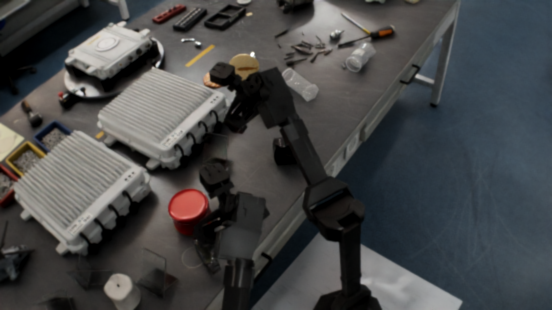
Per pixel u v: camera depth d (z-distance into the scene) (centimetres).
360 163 244.0
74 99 157.5
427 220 216.8
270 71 90.8
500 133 254.7
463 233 210.2
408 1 194.8
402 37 175.2
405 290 122.9
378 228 215.6
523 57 307.8
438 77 255.0
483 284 190.8
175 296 105.1
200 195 117.1
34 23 349.8
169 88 143.5
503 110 268.4
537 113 265.6
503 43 320.4
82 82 161.3
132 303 101.6
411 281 124.7
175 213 113.5
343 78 158.1
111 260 112.3
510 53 311.2
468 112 268.0
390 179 235.6
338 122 143.0
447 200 224.2
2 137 147.7
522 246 202.1
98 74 152.9
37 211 113.5
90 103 156.7
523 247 201.7
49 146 142.3
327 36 177.0
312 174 91.5
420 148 249.4
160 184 129.2
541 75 292.8
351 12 189.7
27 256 113.2
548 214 213.3
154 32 187.0
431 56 308.9
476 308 183.2
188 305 103.4
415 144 251.6
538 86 284.3
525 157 240.9
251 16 190.6
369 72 159.9
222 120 143.1
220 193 82.9
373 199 227.4
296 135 90.9
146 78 147.8
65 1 367.9
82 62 156.4
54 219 109.7
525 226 209.7
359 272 98.9
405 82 168.4
